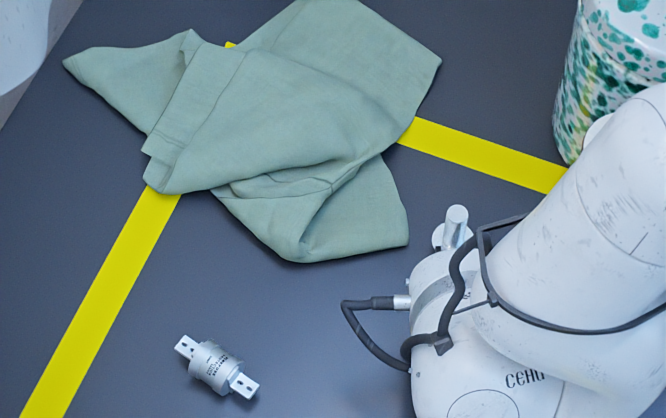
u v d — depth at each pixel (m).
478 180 1.025
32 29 1.049
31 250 0.997
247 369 0.949
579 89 0.952
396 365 0.880
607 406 0.737
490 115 1.055
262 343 0.959
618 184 0.616
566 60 0.973
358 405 0.935
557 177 1.025
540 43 1.089
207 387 0.942
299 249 0.971
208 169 1.001
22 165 1.035
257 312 0.971
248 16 1.105
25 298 0.977
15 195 1.021
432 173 1.028
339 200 1.012
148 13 1.108
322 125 1.010
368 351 0.955
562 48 1.087
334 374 0.946
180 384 0.943
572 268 0.657
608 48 0.886
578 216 0.644
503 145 1.041
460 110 1.057
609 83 0.910
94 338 0.961
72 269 0.989
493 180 1.025
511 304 0.697
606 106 0.931
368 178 1.021
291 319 0.968
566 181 0.661
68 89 1.070
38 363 0.952
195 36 1.079
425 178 1.026
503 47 1.088
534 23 1.100
